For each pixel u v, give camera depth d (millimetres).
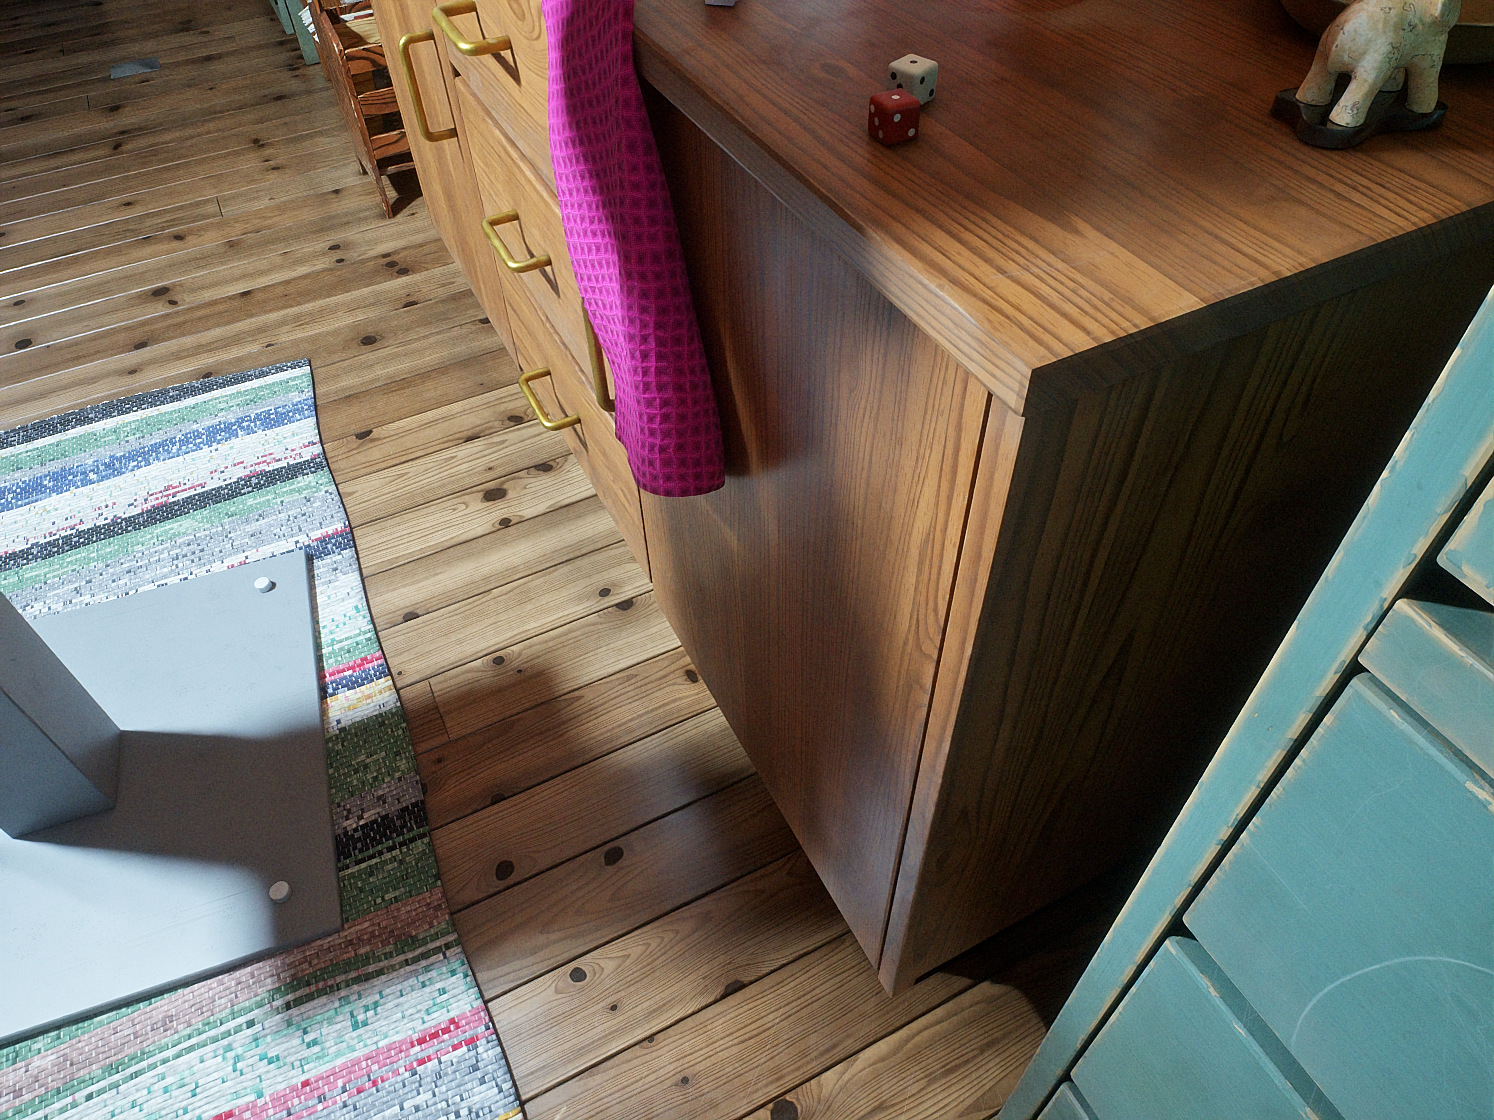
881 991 899
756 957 922
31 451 1426
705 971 915
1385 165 383
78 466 1401
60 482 1380
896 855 613
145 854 988
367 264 1747
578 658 1159
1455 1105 309
